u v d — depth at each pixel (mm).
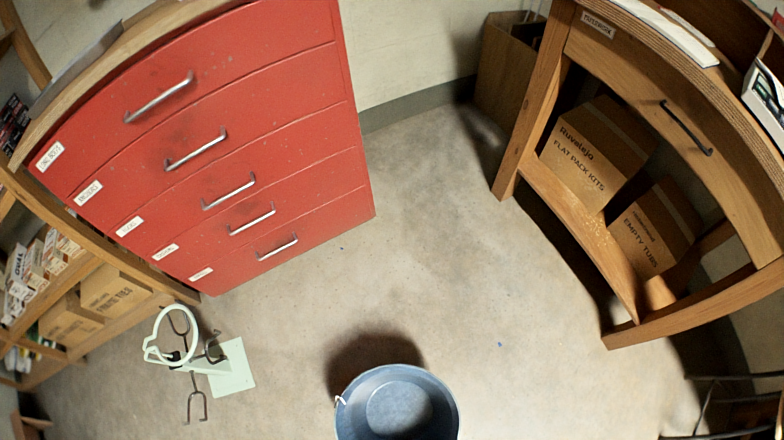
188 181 539
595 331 903
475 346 924
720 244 646
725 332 695
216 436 765
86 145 319
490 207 1183
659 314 609
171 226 598
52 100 237
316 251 1121
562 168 912
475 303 997
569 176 900
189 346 935
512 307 980
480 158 1312
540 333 925
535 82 703
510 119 1306
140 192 475
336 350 938
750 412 397
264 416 819
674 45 295
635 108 461
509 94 1219
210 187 589
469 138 1377
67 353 725
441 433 682
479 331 948
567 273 1025
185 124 440
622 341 769
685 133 368
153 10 356
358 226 1167
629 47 393
